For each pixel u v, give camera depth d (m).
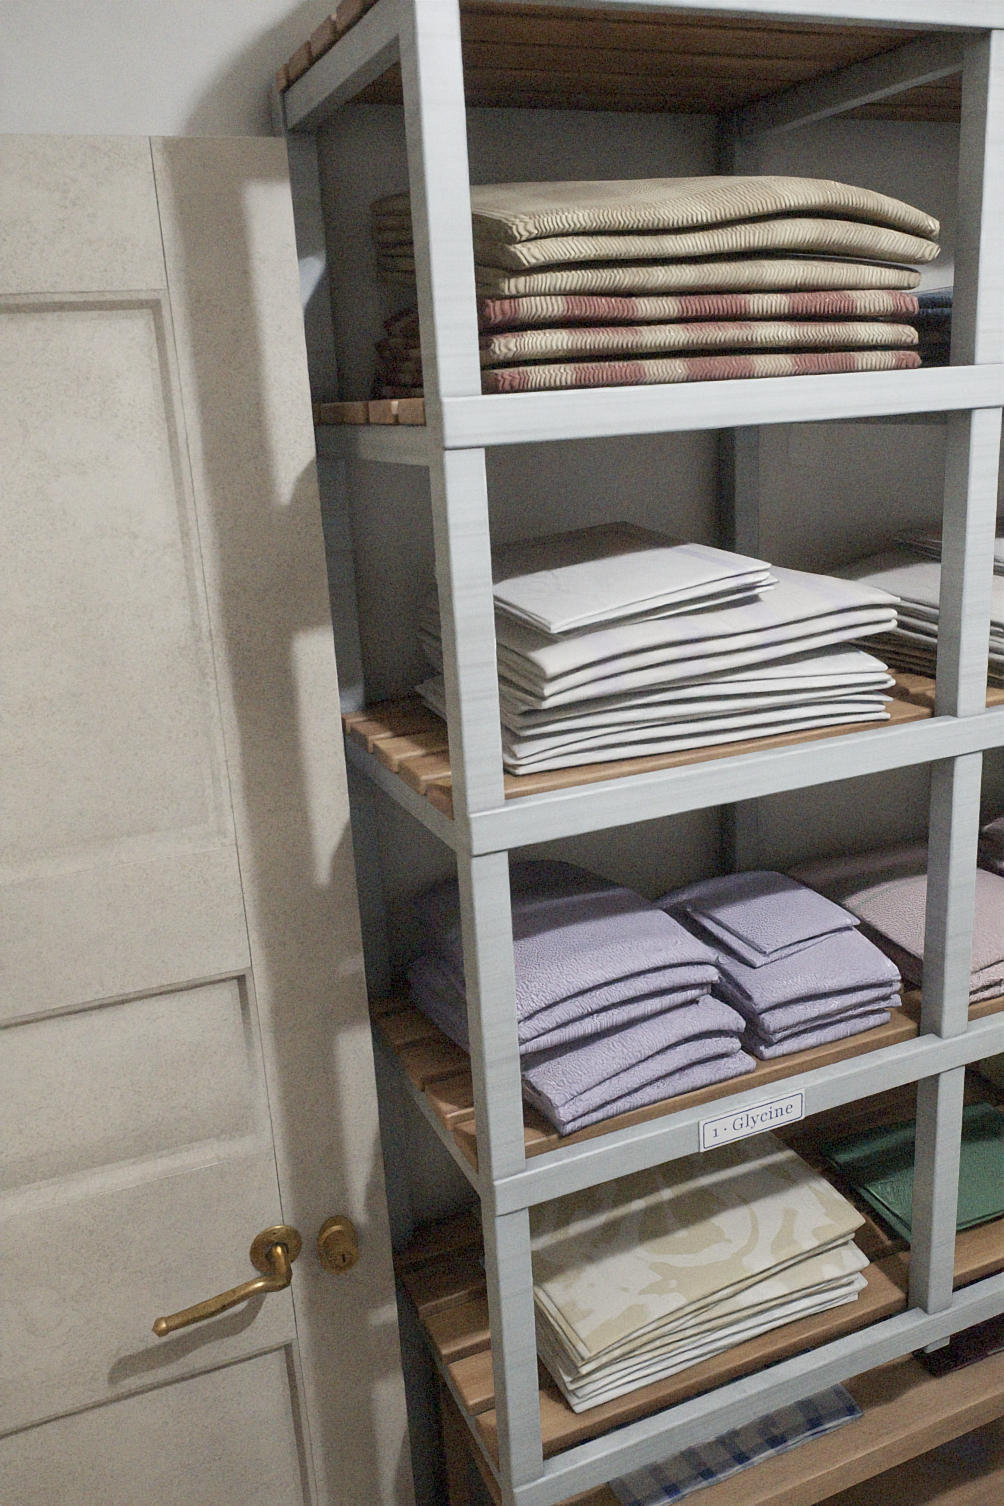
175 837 1.079
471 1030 0.997
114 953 1.073
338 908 1.140
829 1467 1.288
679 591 1.004
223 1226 1.177
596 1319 1.188
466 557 0.873
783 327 0.958
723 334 0.938
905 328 0.999
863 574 1.341
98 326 0.959
